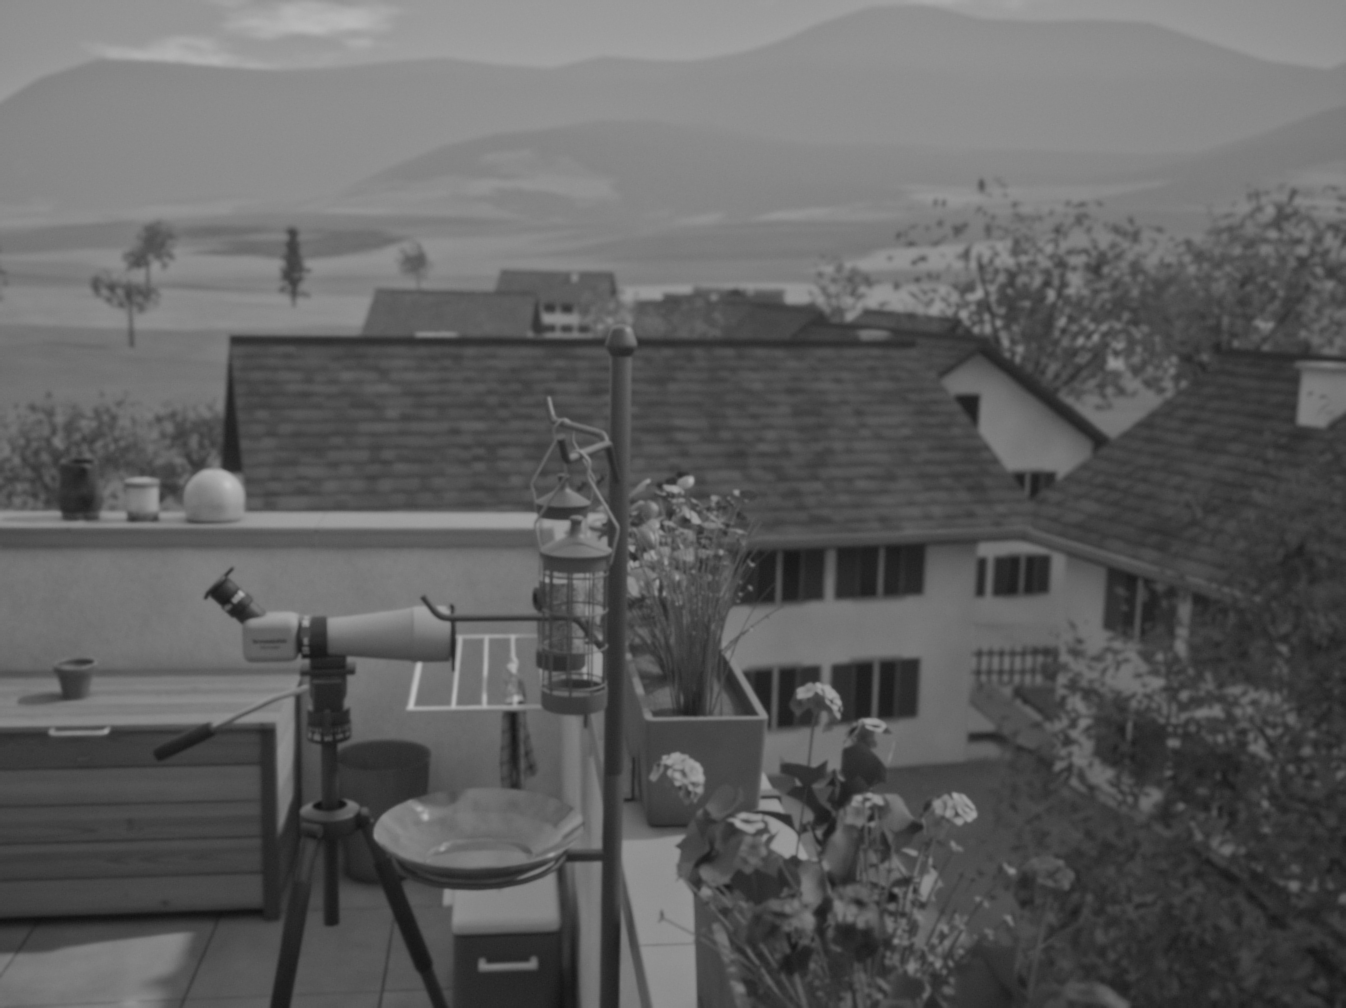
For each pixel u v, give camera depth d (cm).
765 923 100.2
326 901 248.7
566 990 372.0
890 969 115.6
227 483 446.1
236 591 237.4
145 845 400.4
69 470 442.5
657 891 189.9
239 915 410.6
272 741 399.1
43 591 439.8
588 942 316.0
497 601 456.6
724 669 243.0
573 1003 365.6
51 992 366.4
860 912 103.0
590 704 159.8
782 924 99.6
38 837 396.6
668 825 211.6
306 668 241.7
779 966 99.4
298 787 451.0
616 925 184.2
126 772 396.5
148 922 405.3
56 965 380.2
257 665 450.9
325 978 375.8
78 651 443.9
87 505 443.9
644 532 241.5
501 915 344.5
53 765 393.9
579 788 353.1
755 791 211.9
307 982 373.5
